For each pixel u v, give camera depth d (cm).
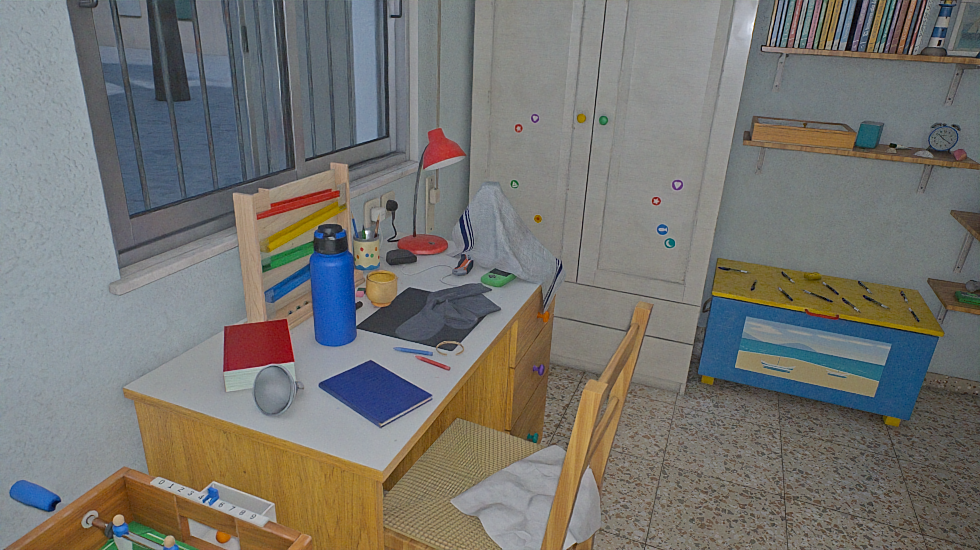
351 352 136.8
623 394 135.3
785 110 261.7
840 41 226.0
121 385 121.8
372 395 119.8
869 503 206.6
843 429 244.7
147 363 126.7
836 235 270.9
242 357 124.1
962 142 242.9
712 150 222.2
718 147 221.1
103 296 114.7
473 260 186.3
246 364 121.7
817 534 192.8
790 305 243.6
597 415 100.0
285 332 134.4
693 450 228.4
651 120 226.5
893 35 220.2
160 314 127.6
